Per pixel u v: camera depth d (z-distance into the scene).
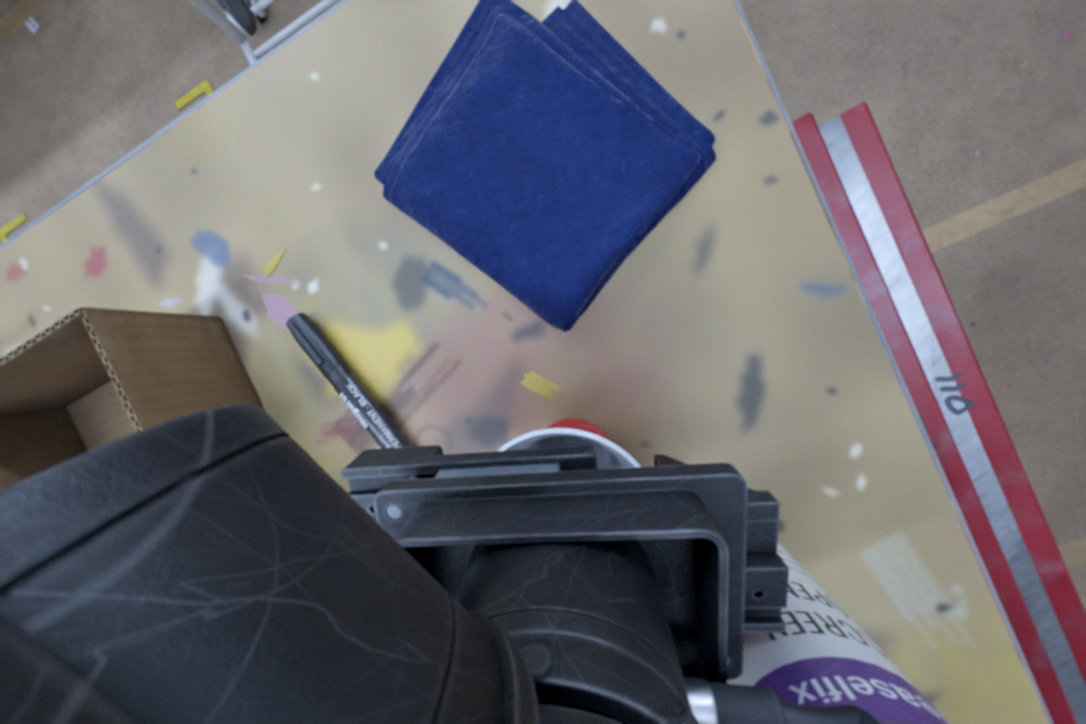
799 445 0.250
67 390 0.302
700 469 0.113
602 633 0.077
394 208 0.275
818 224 0.237
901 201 0.341
